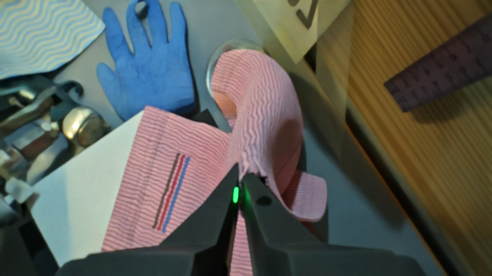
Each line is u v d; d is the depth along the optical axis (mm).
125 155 228
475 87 189
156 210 218
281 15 310
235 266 216
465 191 242
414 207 353
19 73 256
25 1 291
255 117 157
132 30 300
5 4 288
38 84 262
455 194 254
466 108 203
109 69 282
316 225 286
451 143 230
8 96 248
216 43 317
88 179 220
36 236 231
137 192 220
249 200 95
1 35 284
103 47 298
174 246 64
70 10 301
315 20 277
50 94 257
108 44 295
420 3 193
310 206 229
